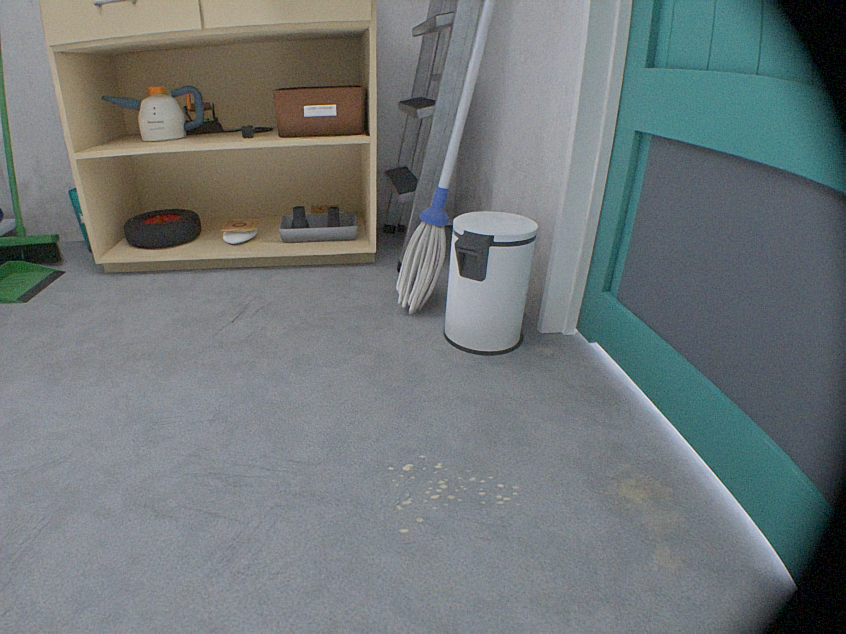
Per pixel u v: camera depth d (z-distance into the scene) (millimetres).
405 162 1657
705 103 622
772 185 530
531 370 952
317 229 1491
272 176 1752
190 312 1241
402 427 813
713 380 657
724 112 587
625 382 899
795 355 507
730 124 579
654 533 591
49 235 1555
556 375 933
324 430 813
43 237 1556
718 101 595
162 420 849
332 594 548
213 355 1045
